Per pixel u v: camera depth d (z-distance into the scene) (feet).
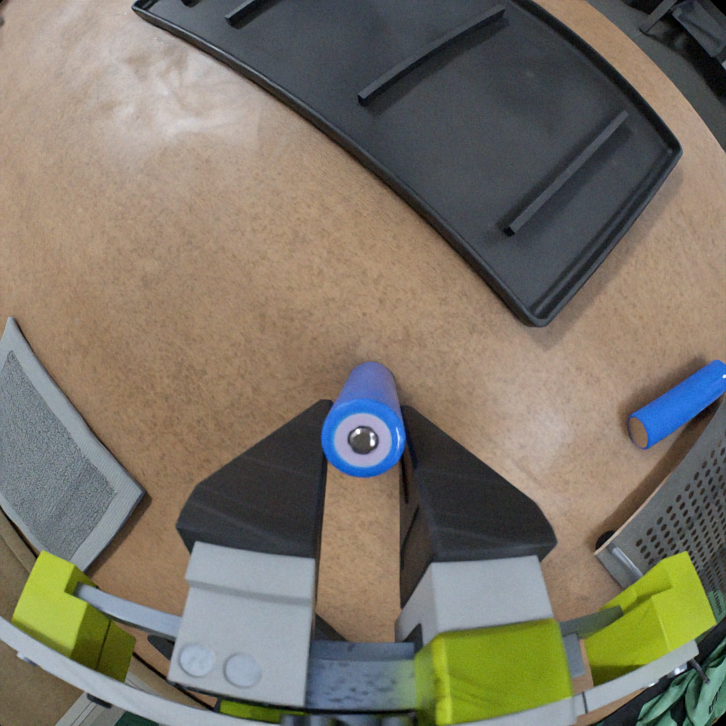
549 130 0.398
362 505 0.491
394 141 0.418
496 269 0.431
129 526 0.530
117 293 0.478
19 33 0.407
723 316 0.413
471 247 0.402
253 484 0.230
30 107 0.444
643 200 0.373
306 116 0.413
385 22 0.389
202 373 0.483
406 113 0.411
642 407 0.429
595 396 0.450
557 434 0.460
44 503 0.532
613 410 0.450
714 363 0.394
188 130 0.440
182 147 0.444
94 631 0.166
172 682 0.170
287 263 0.457
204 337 0.476
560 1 0.357
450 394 0.464
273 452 0.271
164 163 0.449
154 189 0.455
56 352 0.500
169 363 0.485
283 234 0.452
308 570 0.186
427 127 0.412
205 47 0.391
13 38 0.410
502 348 0.452
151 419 0.498
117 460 0.514
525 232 0.421
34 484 0.530
